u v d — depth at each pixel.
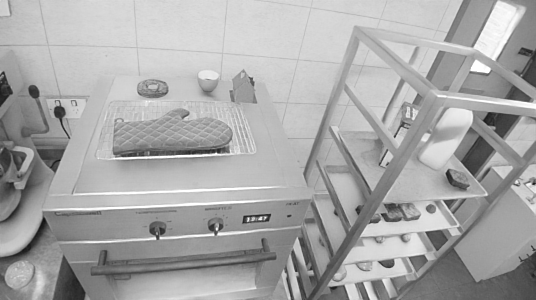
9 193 0.765
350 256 1.032
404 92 1.387
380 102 1.396
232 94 1.017
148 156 0.692
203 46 1.038
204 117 0.810
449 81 1.597
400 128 0.831
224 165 0.740
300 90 1.251
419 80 0.580
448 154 0.908
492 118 1.837
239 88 0.949
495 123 1.826
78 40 0.921
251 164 0.761
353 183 1.088
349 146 0.981
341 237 1.090
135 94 0.915
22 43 0.875
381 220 0.969
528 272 2.231
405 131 0.829
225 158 0.761
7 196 0.760
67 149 0.681
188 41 1.015
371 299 1.429
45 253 0.857
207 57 1.068
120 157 0.696
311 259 1.165
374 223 0.950
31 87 0.790
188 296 0.913
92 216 0.586
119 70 1.023
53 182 0.600
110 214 0.594
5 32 0.836
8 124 0.832
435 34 1.210
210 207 0.647
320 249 1.225
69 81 1.002
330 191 1.015
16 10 0.806
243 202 0.662
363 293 1.904
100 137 0.714
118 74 1.032
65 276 0.891
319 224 1.098
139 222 0.629
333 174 1.106
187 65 1.071
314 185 1.702
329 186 1.026
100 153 0.669
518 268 2.253
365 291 1.917
